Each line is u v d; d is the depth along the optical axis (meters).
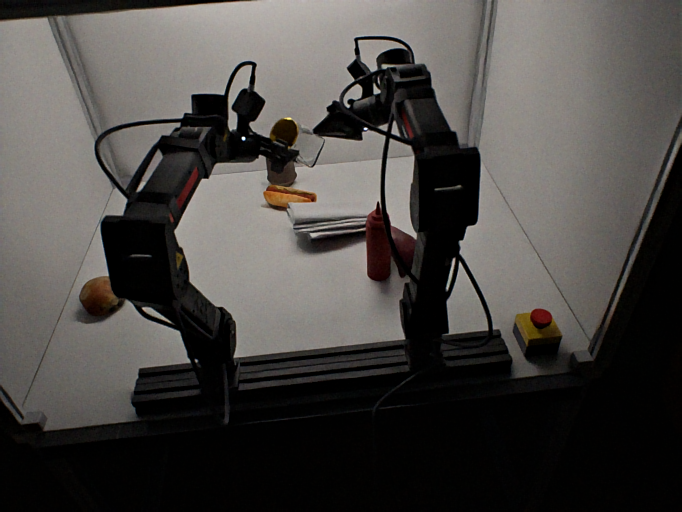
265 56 1.439
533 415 1.968
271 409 0.999
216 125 0.878
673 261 2.562
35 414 0.982
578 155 1.049
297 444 1.928
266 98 1.514
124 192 0.725
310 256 1.328
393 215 1.441
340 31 1.416
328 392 1.012
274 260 1.323
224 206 1.516
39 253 1.151
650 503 1.705
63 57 1.362
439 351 1.004
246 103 0.939
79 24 1.344
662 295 2.396
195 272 1.304
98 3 0.540
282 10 1.369
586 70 0.988
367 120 0.969
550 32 1.112
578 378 1.016
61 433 0.982
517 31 1.276
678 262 2.555
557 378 1.018
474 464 1.836
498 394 0.998
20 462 1.931
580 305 1.103
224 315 0.940
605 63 0.925
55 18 1.308
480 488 1.771
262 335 1.136
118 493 1.823
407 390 1.013
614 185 0.935
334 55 1.455
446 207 0.733
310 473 1.842
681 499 1.710
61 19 1.309
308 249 1.349
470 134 1.621
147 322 1.183
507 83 1.370
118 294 0.702
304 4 1.365
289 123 1.040
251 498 1.786
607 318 0.946
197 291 0.815
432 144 0.728
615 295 0.925
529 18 1.204
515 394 1.000
